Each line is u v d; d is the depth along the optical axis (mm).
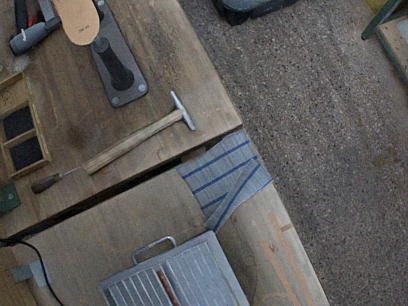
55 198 792
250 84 1730
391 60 1763
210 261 671
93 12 534
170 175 802
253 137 1693
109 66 703
